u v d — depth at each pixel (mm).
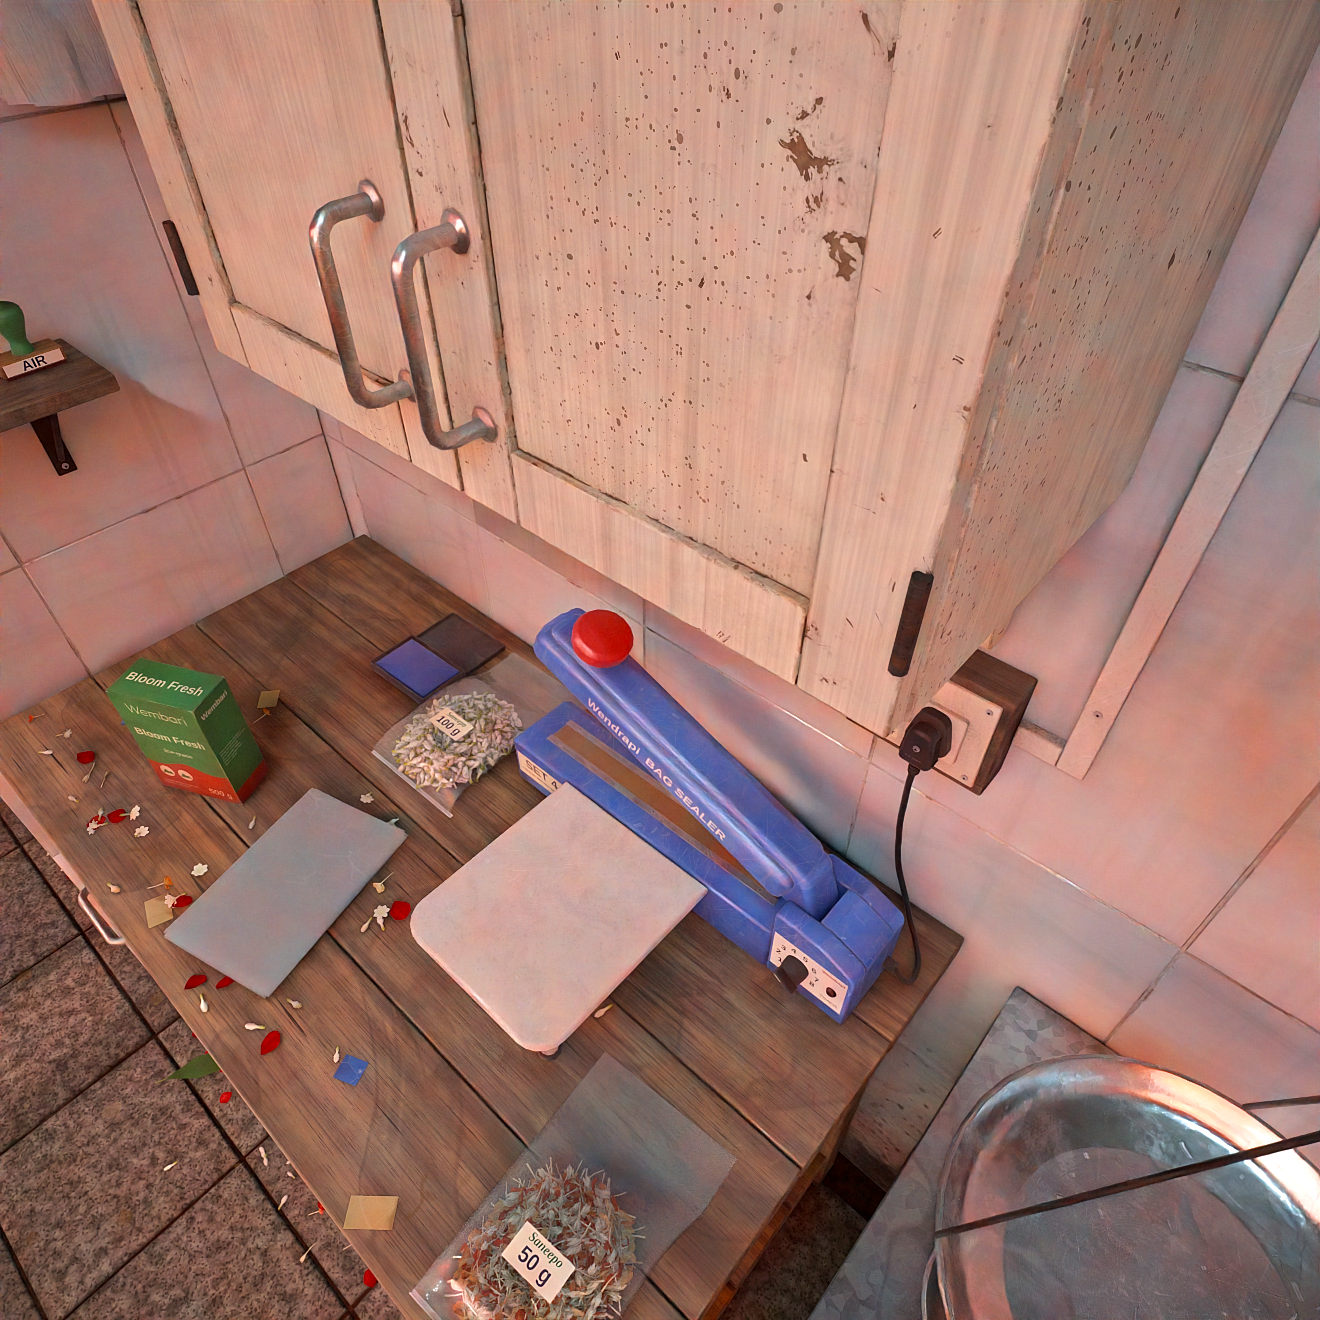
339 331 462
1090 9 215
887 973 880
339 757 1079
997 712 668
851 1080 806
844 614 374
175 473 1183
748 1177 749
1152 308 390
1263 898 649
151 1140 1448
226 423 1205
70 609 1163
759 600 406
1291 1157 558
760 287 323
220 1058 819
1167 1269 541
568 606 1106
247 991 865
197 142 546
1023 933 849
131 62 537
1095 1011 838
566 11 318
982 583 390
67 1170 1416
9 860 1833
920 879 913
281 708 1138
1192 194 353
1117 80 243
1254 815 618
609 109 327
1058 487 414
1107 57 231
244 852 980
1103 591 607
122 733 1106
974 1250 540
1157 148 294
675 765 827
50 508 1087
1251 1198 563
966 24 231
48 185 938
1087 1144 590
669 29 294
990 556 379
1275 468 497
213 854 978
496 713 1094
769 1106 790
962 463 301
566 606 1109
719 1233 719
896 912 822
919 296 278
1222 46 296
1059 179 251
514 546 1122
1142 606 578
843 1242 1347
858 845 955
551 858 889
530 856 891
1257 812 616
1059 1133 591
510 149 372
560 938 826
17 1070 1528
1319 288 431
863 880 832
